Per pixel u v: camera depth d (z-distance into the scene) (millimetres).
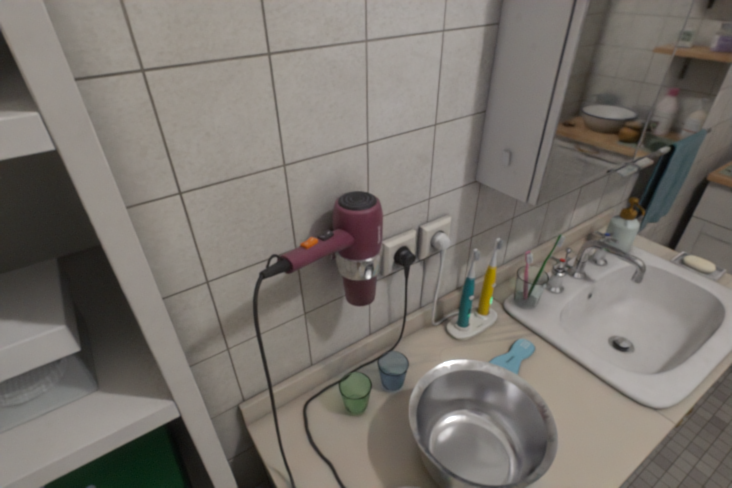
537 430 712
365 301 730
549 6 642
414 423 690
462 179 871
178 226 565
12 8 169
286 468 720
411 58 653
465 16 675
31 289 315
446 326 1036
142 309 265
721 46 927
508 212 1038
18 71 268
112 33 427
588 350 944
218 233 605
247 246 644
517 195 817
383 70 634
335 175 677
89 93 440
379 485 725
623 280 1229
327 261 759
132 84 458
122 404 316
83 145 205
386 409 848
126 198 510
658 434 792
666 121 949
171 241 570
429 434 792
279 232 666
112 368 345
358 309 878
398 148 727
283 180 625
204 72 493
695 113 1026
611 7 633
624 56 719
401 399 867
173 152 516
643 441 781
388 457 766
